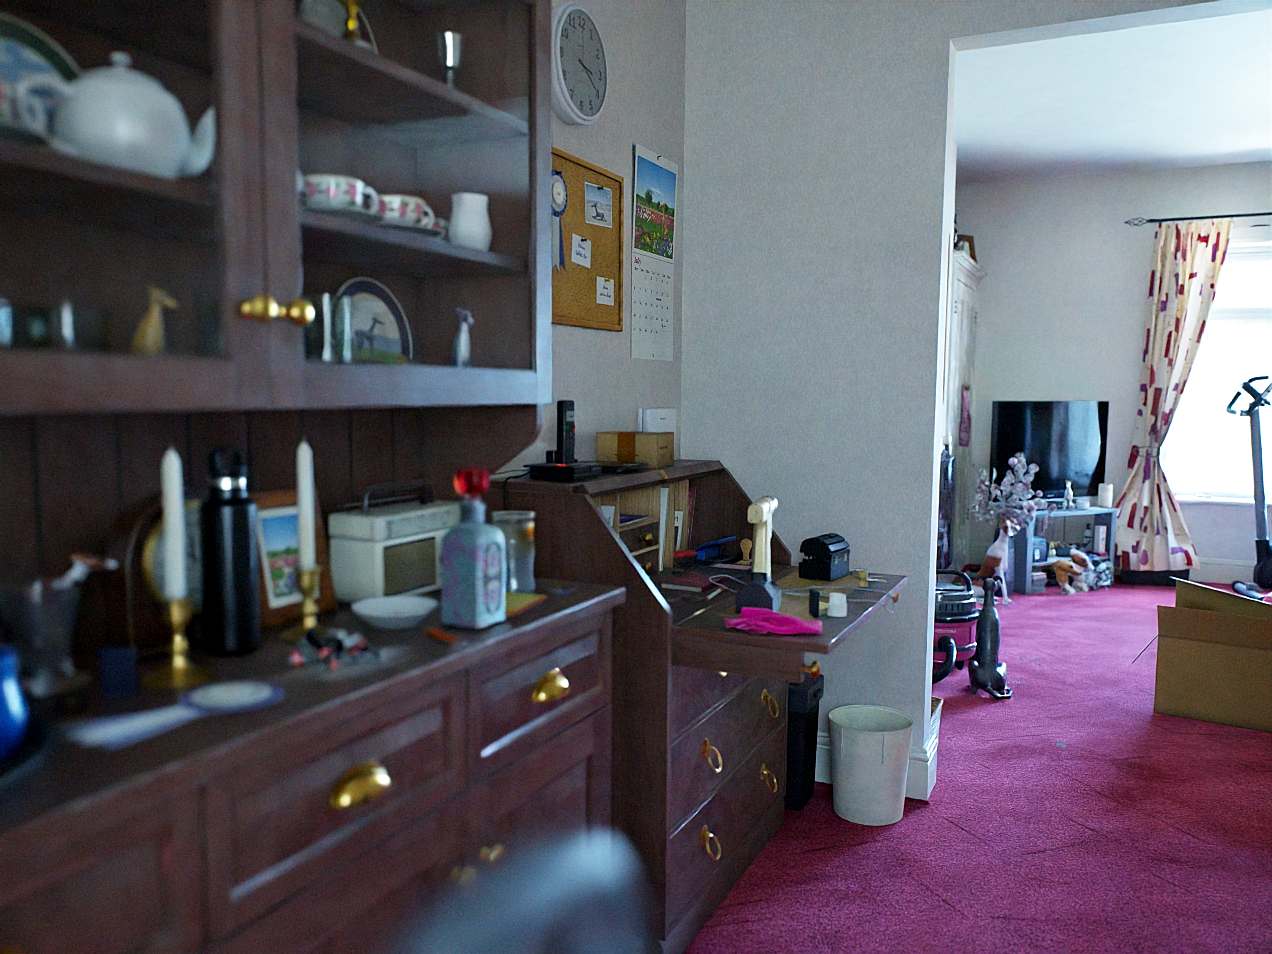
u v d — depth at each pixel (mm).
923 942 2246
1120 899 2448
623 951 313
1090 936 2280
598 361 2725
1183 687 3815
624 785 2102
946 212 2918
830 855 2659
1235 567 6474
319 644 1289
